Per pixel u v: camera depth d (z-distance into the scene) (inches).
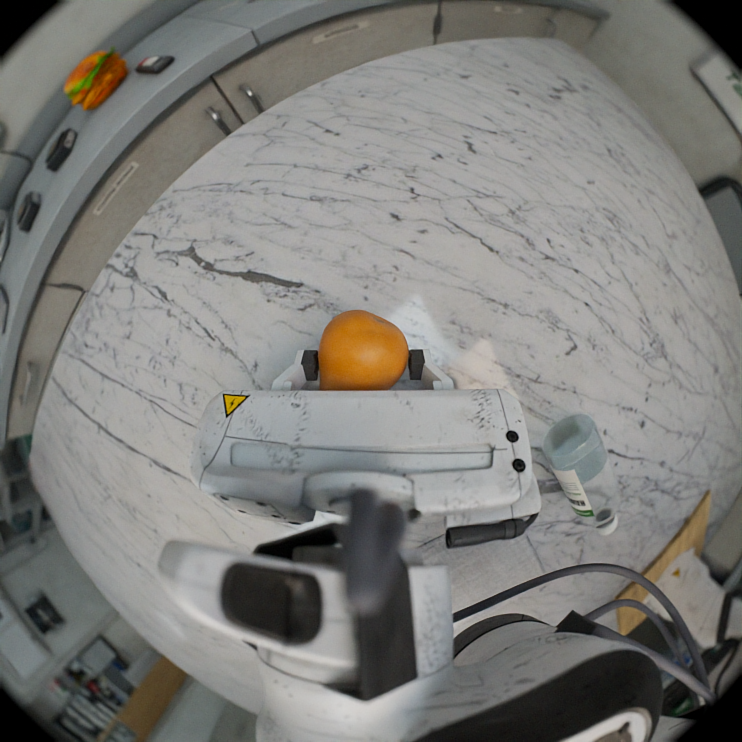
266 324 9.83
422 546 9.95
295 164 9.29
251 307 9.83
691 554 7.74
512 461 5.03
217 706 39.07
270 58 8.18
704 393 8.29
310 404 6.21
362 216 9.31
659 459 8.92
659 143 6.92
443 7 6.63
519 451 5.16
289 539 4.02
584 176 8.29
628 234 8.32
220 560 2.08
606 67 10.01
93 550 12.49
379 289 9.47
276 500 4.39
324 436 5.66
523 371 9.31
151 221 9.91
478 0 5.58
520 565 9.68
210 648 12.19
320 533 3.82
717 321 7.75
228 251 9.74
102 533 11.97
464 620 9.94
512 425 5.62
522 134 8.39
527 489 4.67
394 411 6.03
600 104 7.34
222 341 10.01
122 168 8.81
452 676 2.30
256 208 9.54
